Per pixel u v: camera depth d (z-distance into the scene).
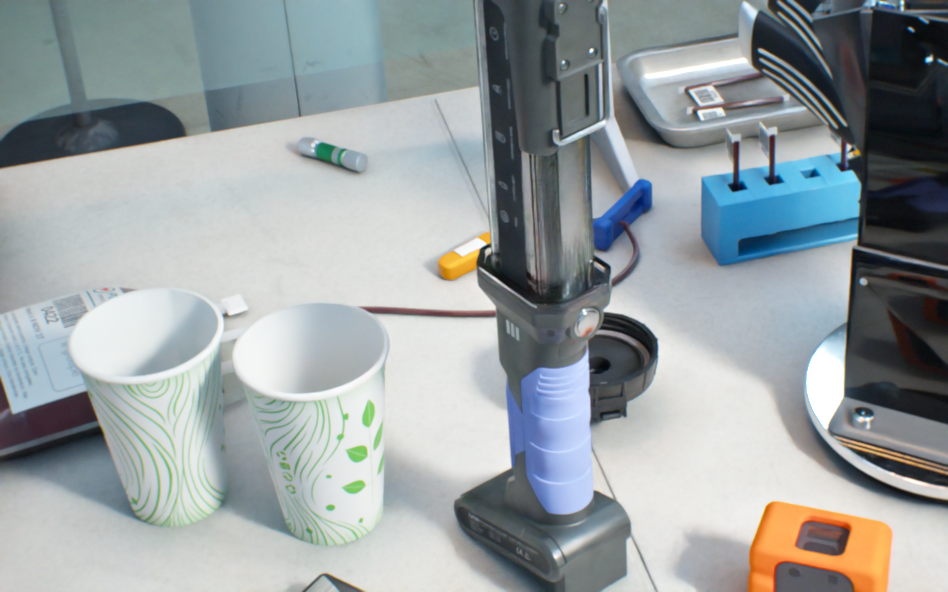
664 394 1.037
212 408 0.940
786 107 1.244
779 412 1.017
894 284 0.933
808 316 1.089
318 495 0.926
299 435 0.898
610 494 0.972
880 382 0.972
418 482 0.988
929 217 0.905
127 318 0.964
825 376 1.010
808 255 1.141
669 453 0.994
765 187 1.125
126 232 1.214
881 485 0.962
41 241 1.211
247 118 1.440
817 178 1.131
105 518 0.980
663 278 1.131
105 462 1.019
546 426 0.855
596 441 1.007
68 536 0.970
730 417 1.016
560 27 0.721
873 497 0.955
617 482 0.978
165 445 0.931
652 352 1.001
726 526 0.944
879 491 0.959
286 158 1.280
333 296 1.137
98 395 0.918
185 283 1.160
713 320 1.092
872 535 0.864
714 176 1.140
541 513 0.890
